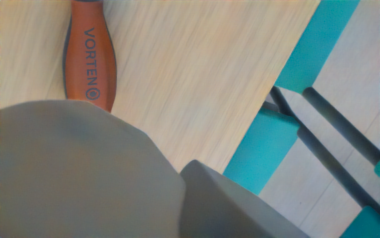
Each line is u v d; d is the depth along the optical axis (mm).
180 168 309
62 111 54
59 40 233
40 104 51
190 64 266
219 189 68
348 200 1686
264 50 276
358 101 1407
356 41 1270
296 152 1449
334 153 1509
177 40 254
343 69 1314
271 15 264
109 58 224
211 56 267
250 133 722
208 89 279
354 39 1264
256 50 274
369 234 593
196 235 67
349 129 620
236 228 59
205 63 268
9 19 220
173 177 55
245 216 59
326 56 672
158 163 58
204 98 282
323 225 1726
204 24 254
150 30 246
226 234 60
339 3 631
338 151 1510
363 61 1320
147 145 66
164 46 254
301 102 1335
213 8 250
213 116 292
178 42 255
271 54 279
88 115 61
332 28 649
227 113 294
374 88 1397
